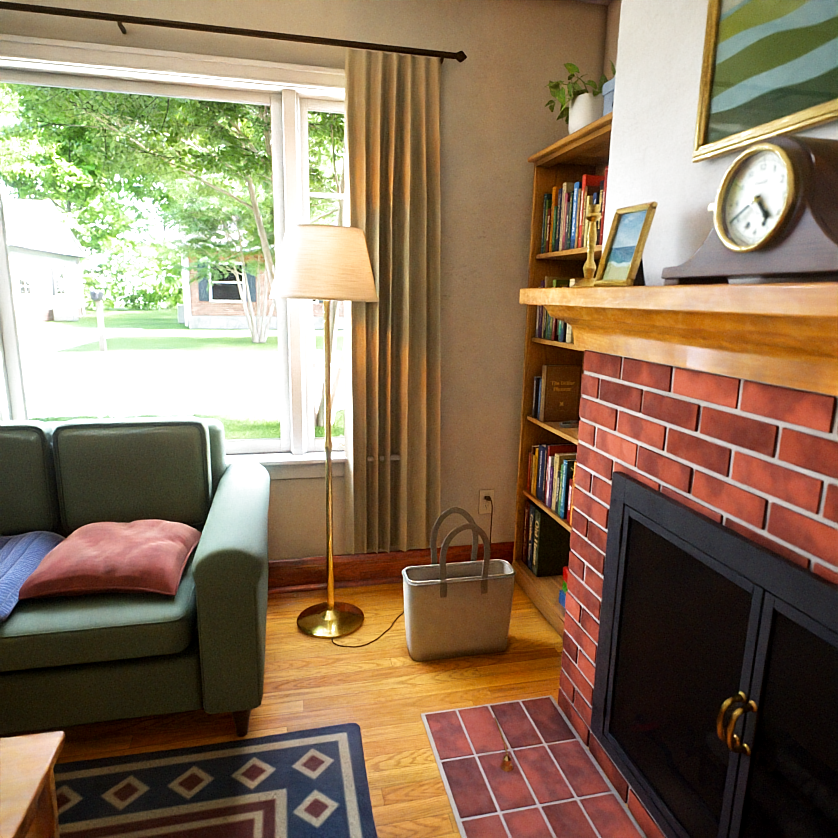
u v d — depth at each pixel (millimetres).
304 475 2541
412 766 1662
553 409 2496
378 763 1670
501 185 2491
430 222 2414
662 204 1374
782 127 1005
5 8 1948
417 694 1962
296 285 1962
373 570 2701
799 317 786
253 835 1436
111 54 2082
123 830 1442
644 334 1346
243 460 2462
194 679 1654
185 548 1857
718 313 930
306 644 2230
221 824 1464
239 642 1630
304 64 2235
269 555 2594
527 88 2434
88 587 1635
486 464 2736
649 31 1403
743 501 1115
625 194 1520
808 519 978
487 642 2173
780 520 1033
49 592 1616
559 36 2420
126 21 2027
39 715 1579
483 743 1747
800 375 957
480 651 2177
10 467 1936
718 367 1139
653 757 1390
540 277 2520
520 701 1934
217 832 1442
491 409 2686
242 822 1470
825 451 943
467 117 2405
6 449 1926
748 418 1100
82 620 1560
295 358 2467
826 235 781
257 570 1600
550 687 2010
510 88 2419
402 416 2533
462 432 2678
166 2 2098
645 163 1433
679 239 1319
